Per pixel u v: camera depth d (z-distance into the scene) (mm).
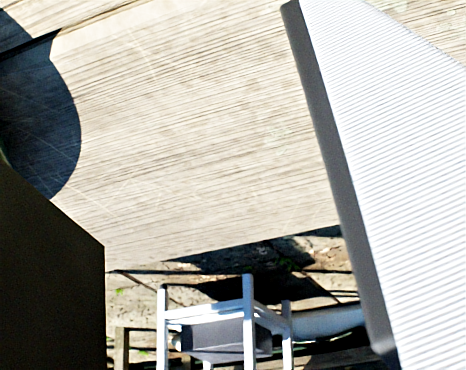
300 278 2660
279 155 240
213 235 298
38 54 189
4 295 59
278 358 3542
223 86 204
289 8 57
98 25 181
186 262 2483
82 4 170
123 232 294
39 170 245
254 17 177
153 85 202
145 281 2652
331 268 2576
